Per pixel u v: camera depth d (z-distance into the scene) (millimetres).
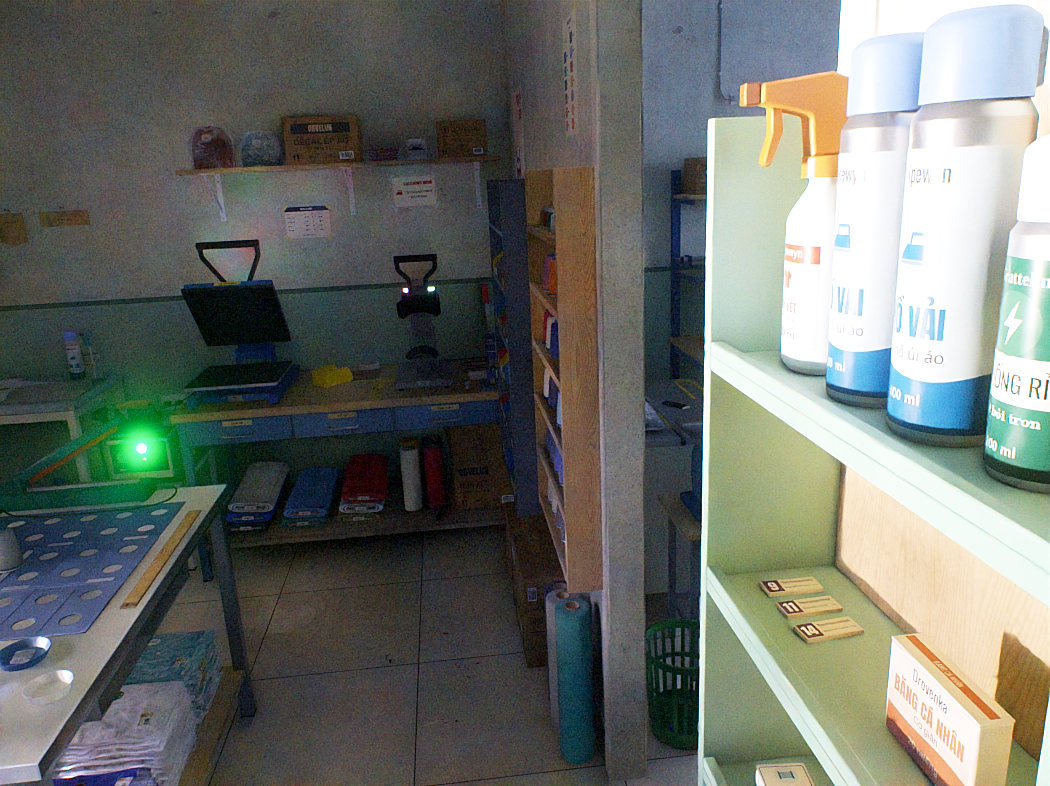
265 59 3581
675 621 2481
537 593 2691
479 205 3848
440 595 3275
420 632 3016
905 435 467
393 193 3793
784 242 680
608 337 1891
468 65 3681
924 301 441
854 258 513
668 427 2905
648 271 4030
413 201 3813
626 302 1874
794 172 665
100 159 3615
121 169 3636
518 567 2805
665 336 4130
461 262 3915
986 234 417
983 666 558
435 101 3706
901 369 462
